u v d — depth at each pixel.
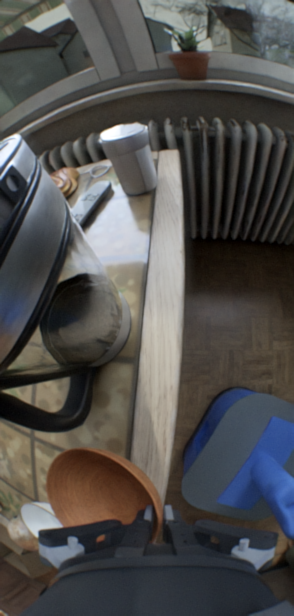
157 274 0.279
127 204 0.341
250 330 0.834
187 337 0.895
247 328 0.841
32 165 0.059
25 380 0.126
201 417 0.772
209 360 0.841
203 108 0.347
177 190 0.326
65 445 0.233
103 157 0.509
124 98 0.337
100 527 0.064
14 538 0.122
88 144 0.425
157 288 0.273
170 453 0.207
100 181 0.364
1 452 0.247
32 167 0.059
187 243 1.042
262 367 0.771
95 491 0.145
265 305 0.848
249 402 0.496
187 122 0.346
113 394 0.244
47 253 0.076
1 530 0.456
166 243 0.292
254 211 0.614
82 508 0.127
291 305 0.812
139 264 0.292
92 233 0.336
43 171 0.074
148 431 0.219
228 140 0.403
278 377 0.736
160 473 0.197
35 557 0.378
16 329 0.073
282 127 0.310
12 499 0.209
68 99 0.358
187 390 0.824
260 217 0.639
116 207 0.345
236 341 0.837
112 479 0.150
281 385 0.721
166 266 0.280
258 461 0.411
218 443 0.479
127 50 0.172
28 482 0.220
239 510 0.366
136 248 0.303
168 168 0.356
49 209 0.074
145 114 0.401
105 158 0.524
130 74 0.277
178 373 0.236
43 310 0.084
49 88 0.278
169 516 0.087
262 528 0.444
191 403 0.802
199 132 0.369
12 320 0.069
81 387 0.227
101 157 0.495
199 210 0.847
